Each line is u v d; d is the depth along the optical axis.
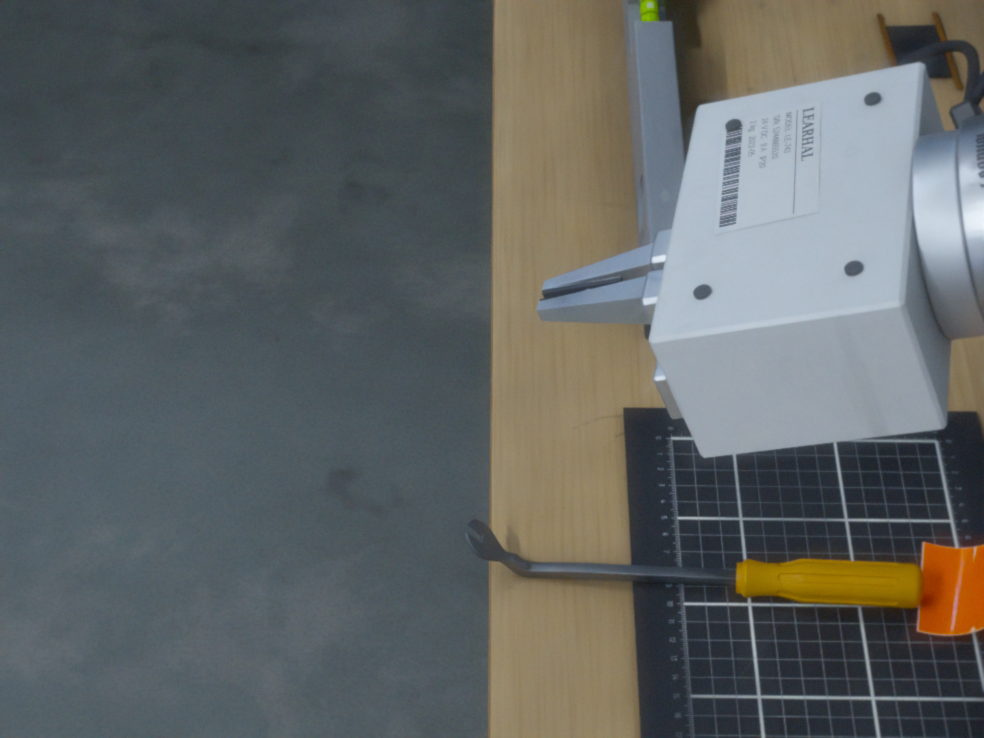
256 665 1.906
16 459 2.080
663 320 0.660
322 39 2.568
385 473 2.070
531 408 0.993
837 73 1.177
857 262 0.640
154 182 2.377
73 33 2.573
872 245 0.646
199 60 2.537
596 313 0.725
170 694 1.882
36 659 1.908
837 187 0.675
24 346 2.191
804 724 0.864
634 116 1.111
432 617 1.946
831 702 0.872
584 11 1.216
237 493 2.051
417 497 2.049
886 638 0.896
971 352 1.022
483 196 2.364
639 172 1.071
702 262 0.674
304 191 2.368
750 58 1.186
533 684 0.881
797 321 0.636
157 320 2.220
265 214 2.340
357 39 2.569
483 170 2.396
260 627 1.936
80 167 2.395
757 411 0.669
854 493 0.953
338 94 2.492
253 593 1.964
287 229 2.323
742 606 0.907
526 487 0.958
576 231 1.082
